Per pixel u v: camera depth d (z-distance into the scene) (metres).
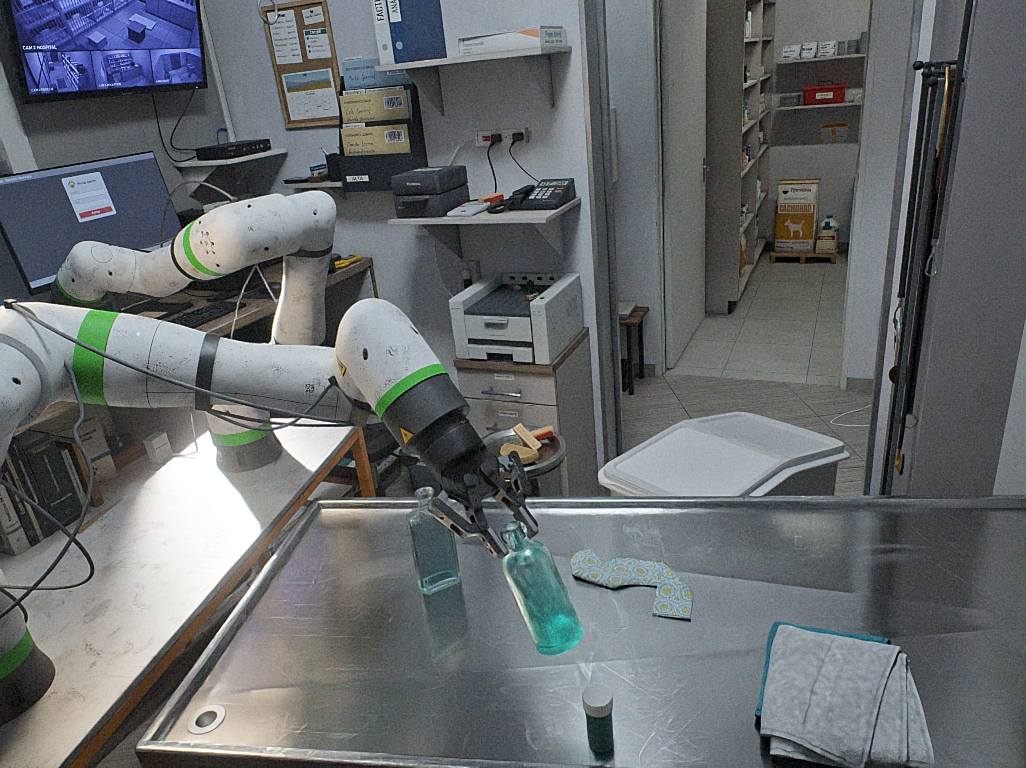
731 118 4.581
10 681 1.070
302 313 1.682
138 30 2.466
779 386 3.954
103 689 1.110
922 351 1.620
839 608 1.150
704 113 4.510
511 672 1.094
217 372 0.964
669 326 4.202
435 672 1.109
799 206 5.938
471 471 0.898
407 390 0.885
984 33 1.242
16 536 2.055
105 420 2.615
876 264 3.527
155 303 2.634
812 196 5.886
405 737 1.006
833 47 5.534
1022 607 1.114
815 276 5.702
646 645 1.118
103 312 0.952
